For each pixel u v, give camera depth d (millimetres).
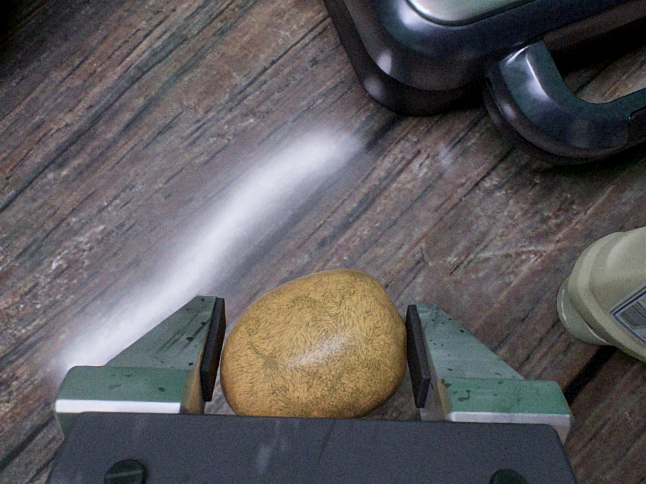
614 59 325
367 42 264
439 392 116
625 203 311
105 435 94
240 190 297
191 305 142
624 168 315
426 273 297
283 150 303
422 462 93
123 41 306
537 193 309
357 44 281
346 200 301
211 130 302
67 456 90
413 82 263
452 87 267
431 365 128
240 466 90
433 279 297
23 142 293
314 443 94
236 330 136
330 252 296
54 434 272
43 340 278
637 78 324
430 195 304
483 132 312
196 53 308
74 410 107
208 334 136
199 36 310
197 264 290
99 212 290
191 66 307
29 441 271
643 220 311
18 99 297
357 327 126
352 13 267
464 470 92
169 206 293
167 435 94
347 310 128
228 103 305
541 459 94
